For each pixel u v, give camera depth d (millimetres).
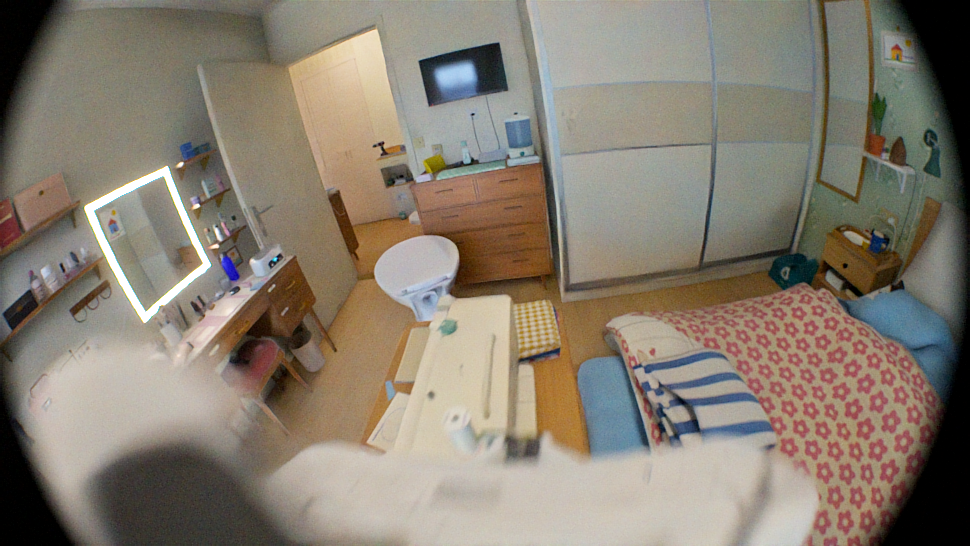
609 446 636
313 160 2337
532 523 72
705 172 1449
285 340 1938
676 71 1214
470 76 1779
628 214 1643
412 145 2147
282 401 1597
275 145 1799
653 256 1754
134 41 718
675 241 1685
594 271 1852
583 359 1533
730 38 1072
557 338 678
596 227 1706
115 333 750
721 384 519
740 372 635
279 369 1755
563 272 1860
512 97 1923
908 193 520
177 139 1145
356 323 2220
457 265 1560
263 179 1673
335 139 3737
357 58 3184
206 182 1277
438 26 1715
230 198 1568
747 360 656
